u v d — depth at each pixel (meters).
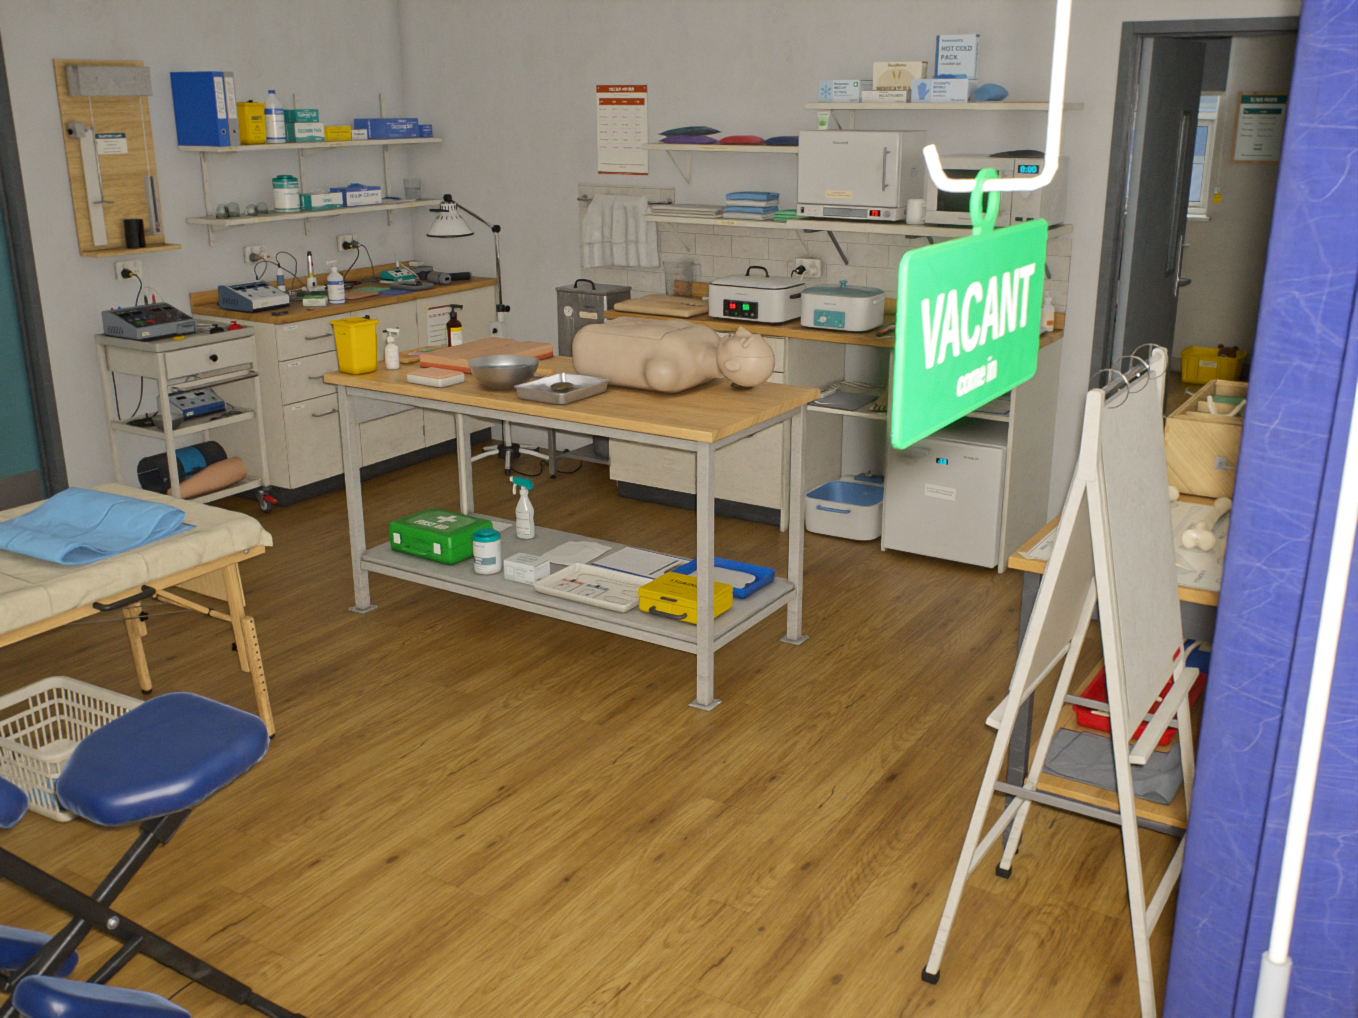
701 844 3.345
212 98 5.680
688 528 5.778
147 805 2.372
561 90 6.445
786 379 5.527
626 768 3.723
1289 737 0.746
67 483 5.686
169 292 5.973
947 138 5.470
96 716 4.043
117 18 5.545
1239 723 0.843
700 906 3.090
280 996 2.785
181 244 5.986
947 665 4.388
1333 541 0.709
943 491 5.219
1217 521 3.301
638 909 3.079
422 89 6.916
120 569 3.311
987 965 2.879
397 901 3.112
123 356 5.561
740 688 4.222
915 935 2.982
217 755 2.456
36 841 3.367
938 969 2.822
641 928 3.009
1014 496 5.199
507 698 4.157
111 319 5.538
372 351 4.596
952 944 2.950
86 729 3.960
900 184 5.263
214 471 5.815
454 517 4.869
